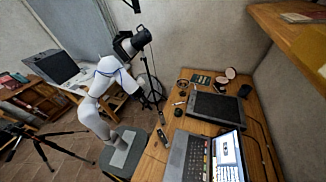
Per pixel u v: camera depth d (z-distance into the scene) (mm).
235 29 789
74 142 1492
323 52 157
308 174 380
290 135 478
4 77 1306
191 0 775
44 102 1735
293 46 215
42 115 1638
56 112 1906
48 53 1323
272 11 475
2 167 1373
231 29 799
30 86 1440
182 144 604
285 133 505
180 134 647
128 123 1600
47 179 1202
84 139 1505
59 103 1797
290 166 449
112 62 423
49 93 1666
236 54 904
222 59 981
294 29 302
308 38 186
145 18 1004
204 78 1009
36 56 1298
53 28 1491
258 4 632
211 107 713
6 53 1539
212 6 752
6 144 1457
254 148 556
